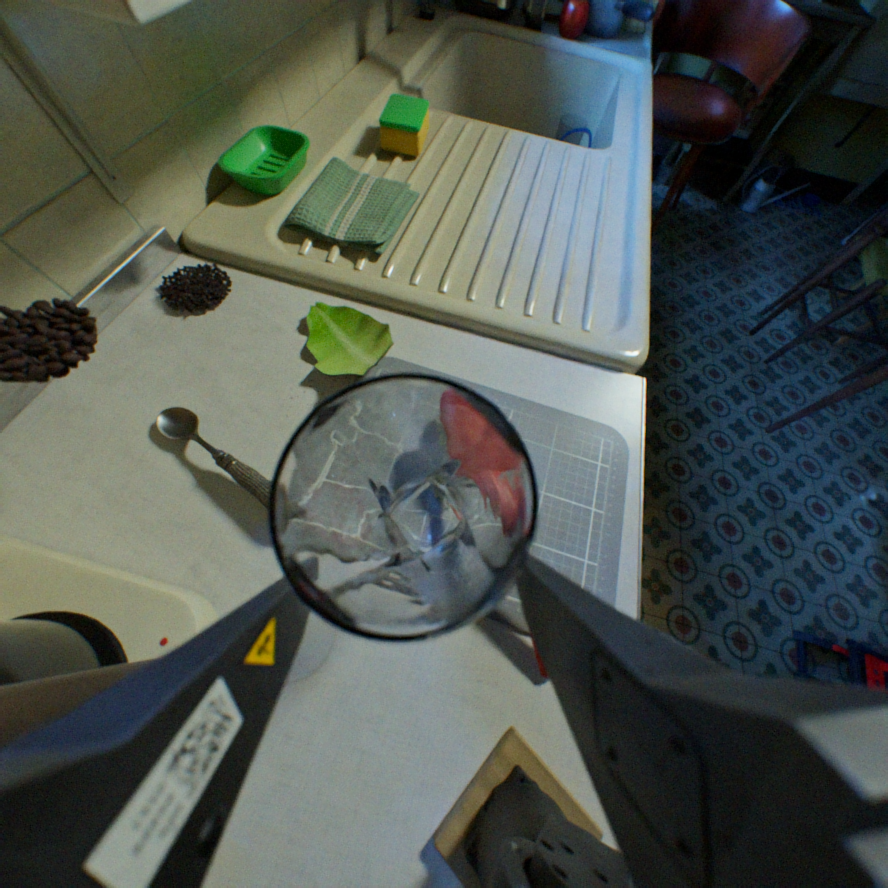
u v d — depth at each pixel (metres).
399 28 0.701
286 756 0.213
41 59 0.256
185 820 0.053
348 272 0.382
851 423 1.516
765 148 1.970
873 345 1.759
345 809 0.205
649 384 1.499
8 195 0.258
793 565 1.204
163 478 0.279
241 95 0.421
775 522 1.270
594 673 0.064
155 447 0.289
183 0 0.175
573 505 0.300
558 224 0.484
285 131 0.444
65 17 0.262
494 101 0.868
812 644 1.096
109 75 0.296
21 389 0.287
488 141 0.565
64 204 0.290
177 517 0.267
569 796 0.210
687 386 1.516
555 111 0.856
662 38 1.592
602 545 0.287
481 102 0.876
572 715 0.074
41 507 0.261
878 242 1.341
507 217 0.479
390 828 0.204
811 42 1.803
